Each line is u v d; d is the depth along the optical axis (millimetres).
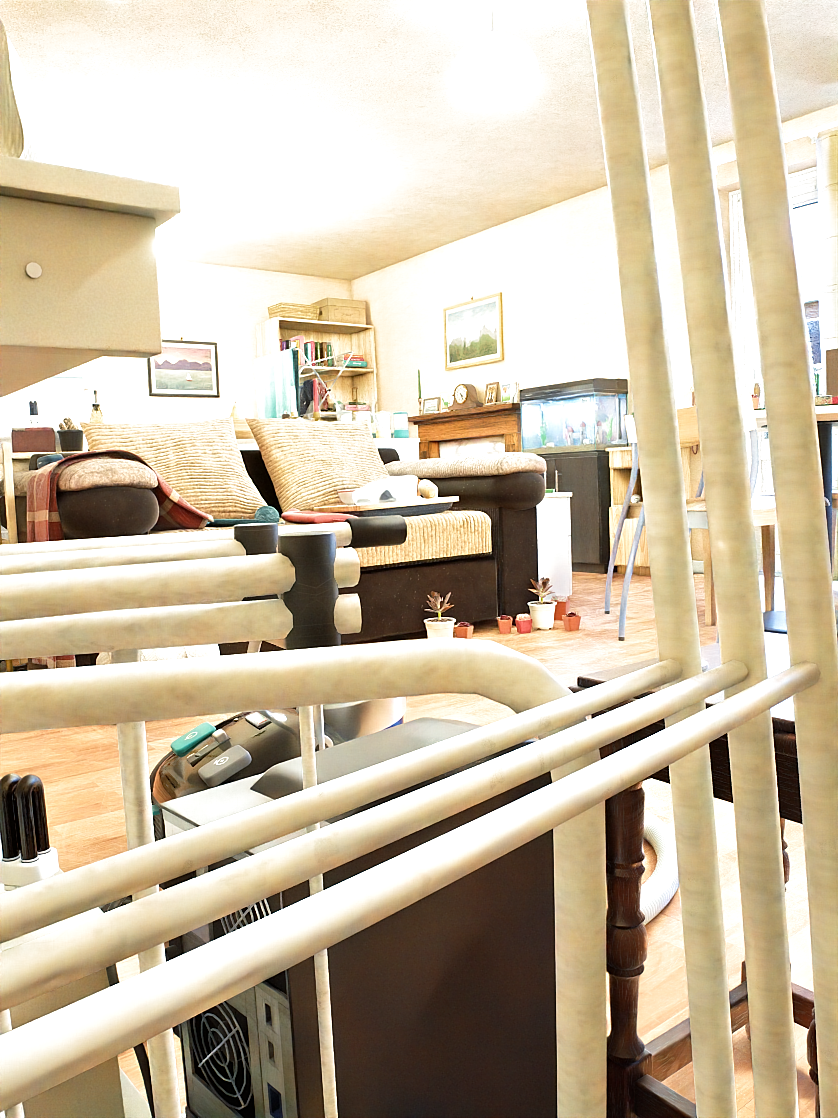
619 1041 705
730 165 4459
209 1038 619
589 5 176
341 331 7196
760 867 169
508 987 673
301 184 4907
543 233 5558
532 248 5647
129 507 2349
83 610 189
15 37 3102
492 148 4474
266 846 553
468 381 6271
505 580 3286
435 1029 618
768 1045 171
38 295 493
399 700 1312
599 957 161
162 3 2949
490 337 6021
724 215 4602
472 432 6106
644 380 177
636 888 690
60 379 3326
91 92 3601
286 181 4846
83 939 73
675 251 4784
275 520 2908
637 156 175
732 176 4457
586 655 2769
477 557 3226
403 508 3059
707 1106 181
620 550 4897
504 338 5935
